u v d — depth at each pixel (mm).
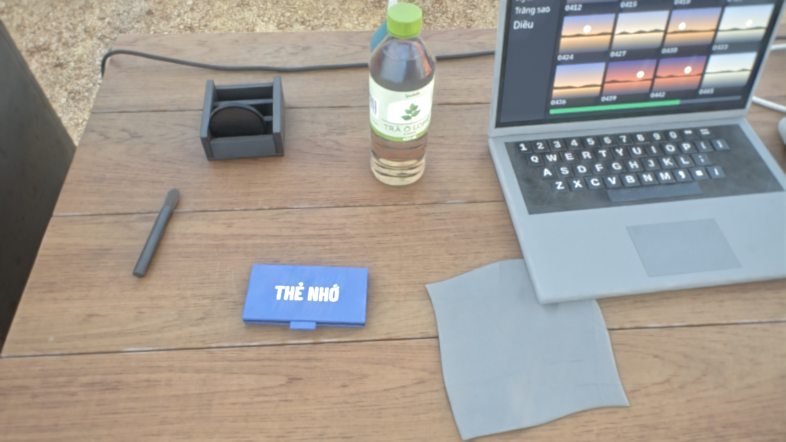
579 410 530
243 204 668
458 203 677
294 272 598
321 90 790
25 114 828
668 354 568
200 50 836
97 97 771
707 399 541
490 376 548
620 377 552
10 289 778
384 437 514
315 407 528
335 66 811
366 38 862
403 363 556
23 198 816
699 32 674
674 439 519
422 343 569
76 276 605
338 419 522
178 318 579
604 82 695
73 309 582
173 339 565
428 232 650
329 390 538
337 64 813
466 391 538
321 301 579
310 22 2197
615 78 694
